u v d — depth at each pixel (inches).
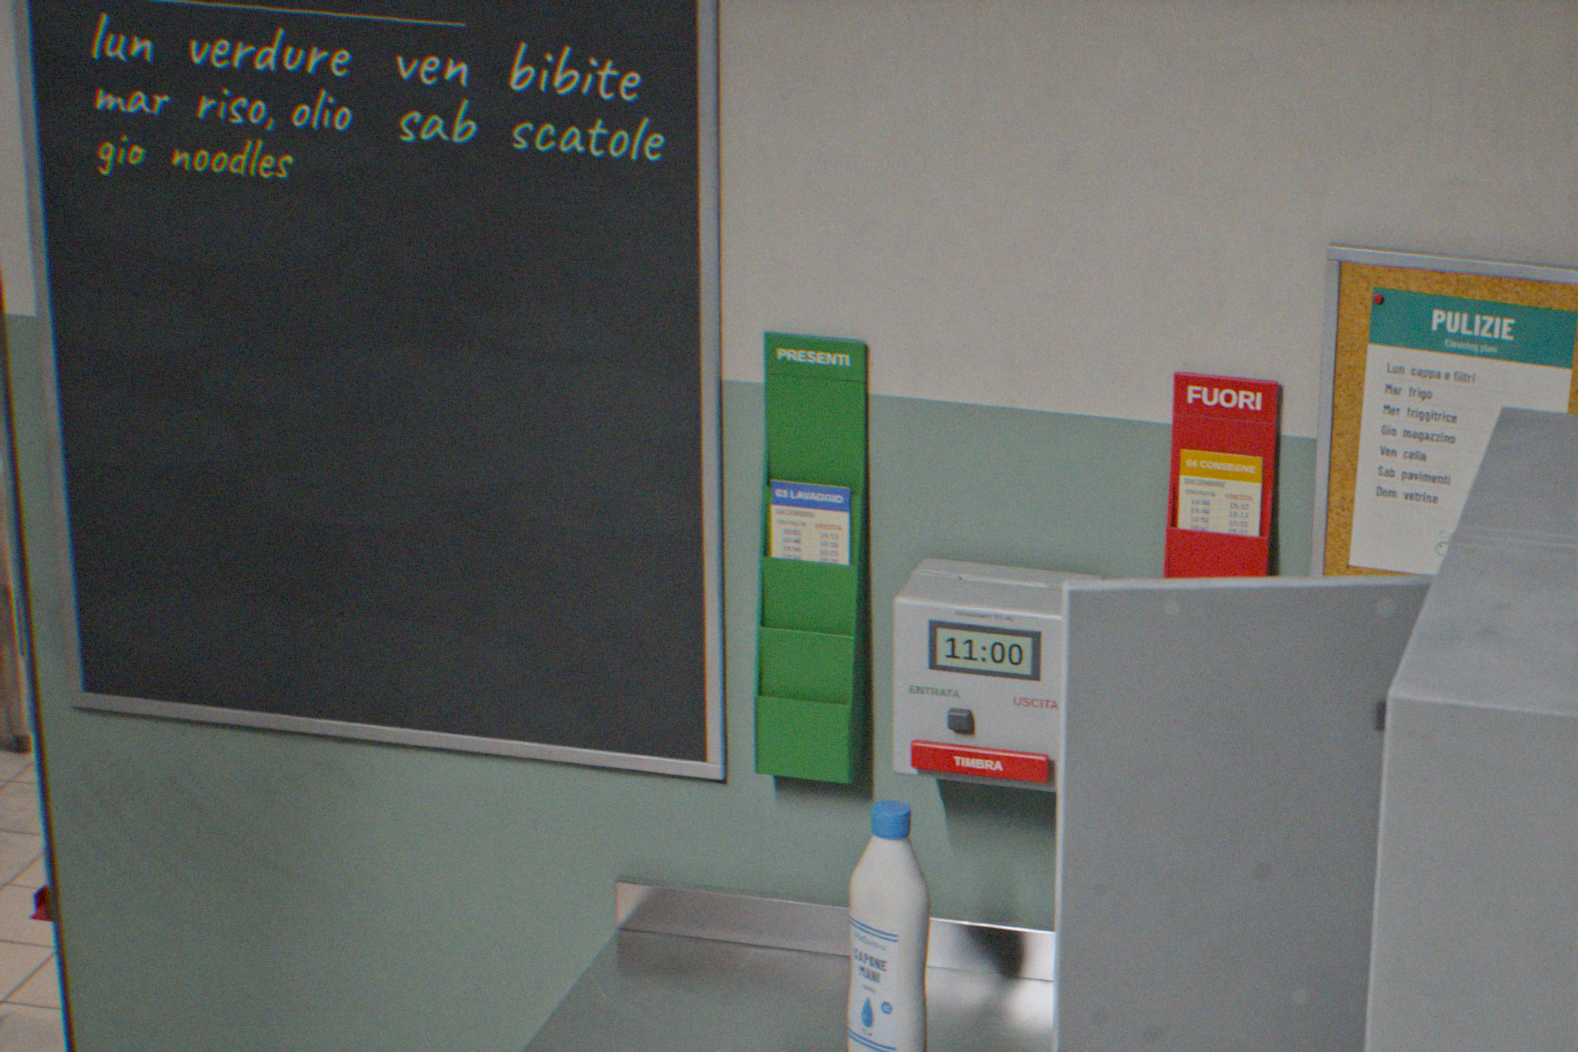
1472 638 96.19
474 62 146.94
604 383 151.94
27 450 157.50
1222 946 106.02
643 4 144.99
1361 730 104.02
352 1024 167.22
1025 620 148.32
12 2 149.06
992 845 158.80
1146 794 103.46
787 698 155.18
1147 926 105.24
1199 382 148.26
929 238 147.90
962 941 159.42
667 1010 154.85
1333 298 145.62
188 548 157.82
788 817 159.64
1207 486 149.93
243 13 147.40
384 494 155.44
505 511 154.98
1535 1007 95.30
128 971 167.81
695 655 156.51
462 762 160.80
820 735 155.16
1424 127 143.21
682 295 149.86
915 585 150.05
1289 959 106.66
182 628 159.48
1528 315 144.93
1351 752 104.25
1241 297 147.11
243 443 155.38
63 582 159.17
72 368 155.05
